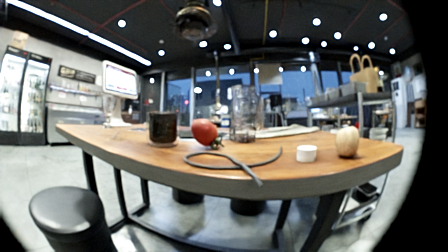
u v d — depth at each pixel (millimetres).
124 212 674
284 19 2276
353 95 402
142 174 199
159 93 6836
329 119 1779
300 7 1655
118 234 511
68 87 2563
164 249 476
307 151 163
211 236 616
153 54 4322
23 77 1220
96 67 3565
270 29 2738
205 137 299
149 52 4155
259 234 572
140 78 5473
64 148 1890
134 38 3239
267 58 3789
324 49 2709
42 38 1710
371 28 1194
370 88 394
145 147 301
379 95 302
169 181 180
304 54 3352
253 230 626
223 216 839
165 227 690
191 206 994
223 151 288
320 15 1781
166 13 2401
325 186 104
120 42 3342
